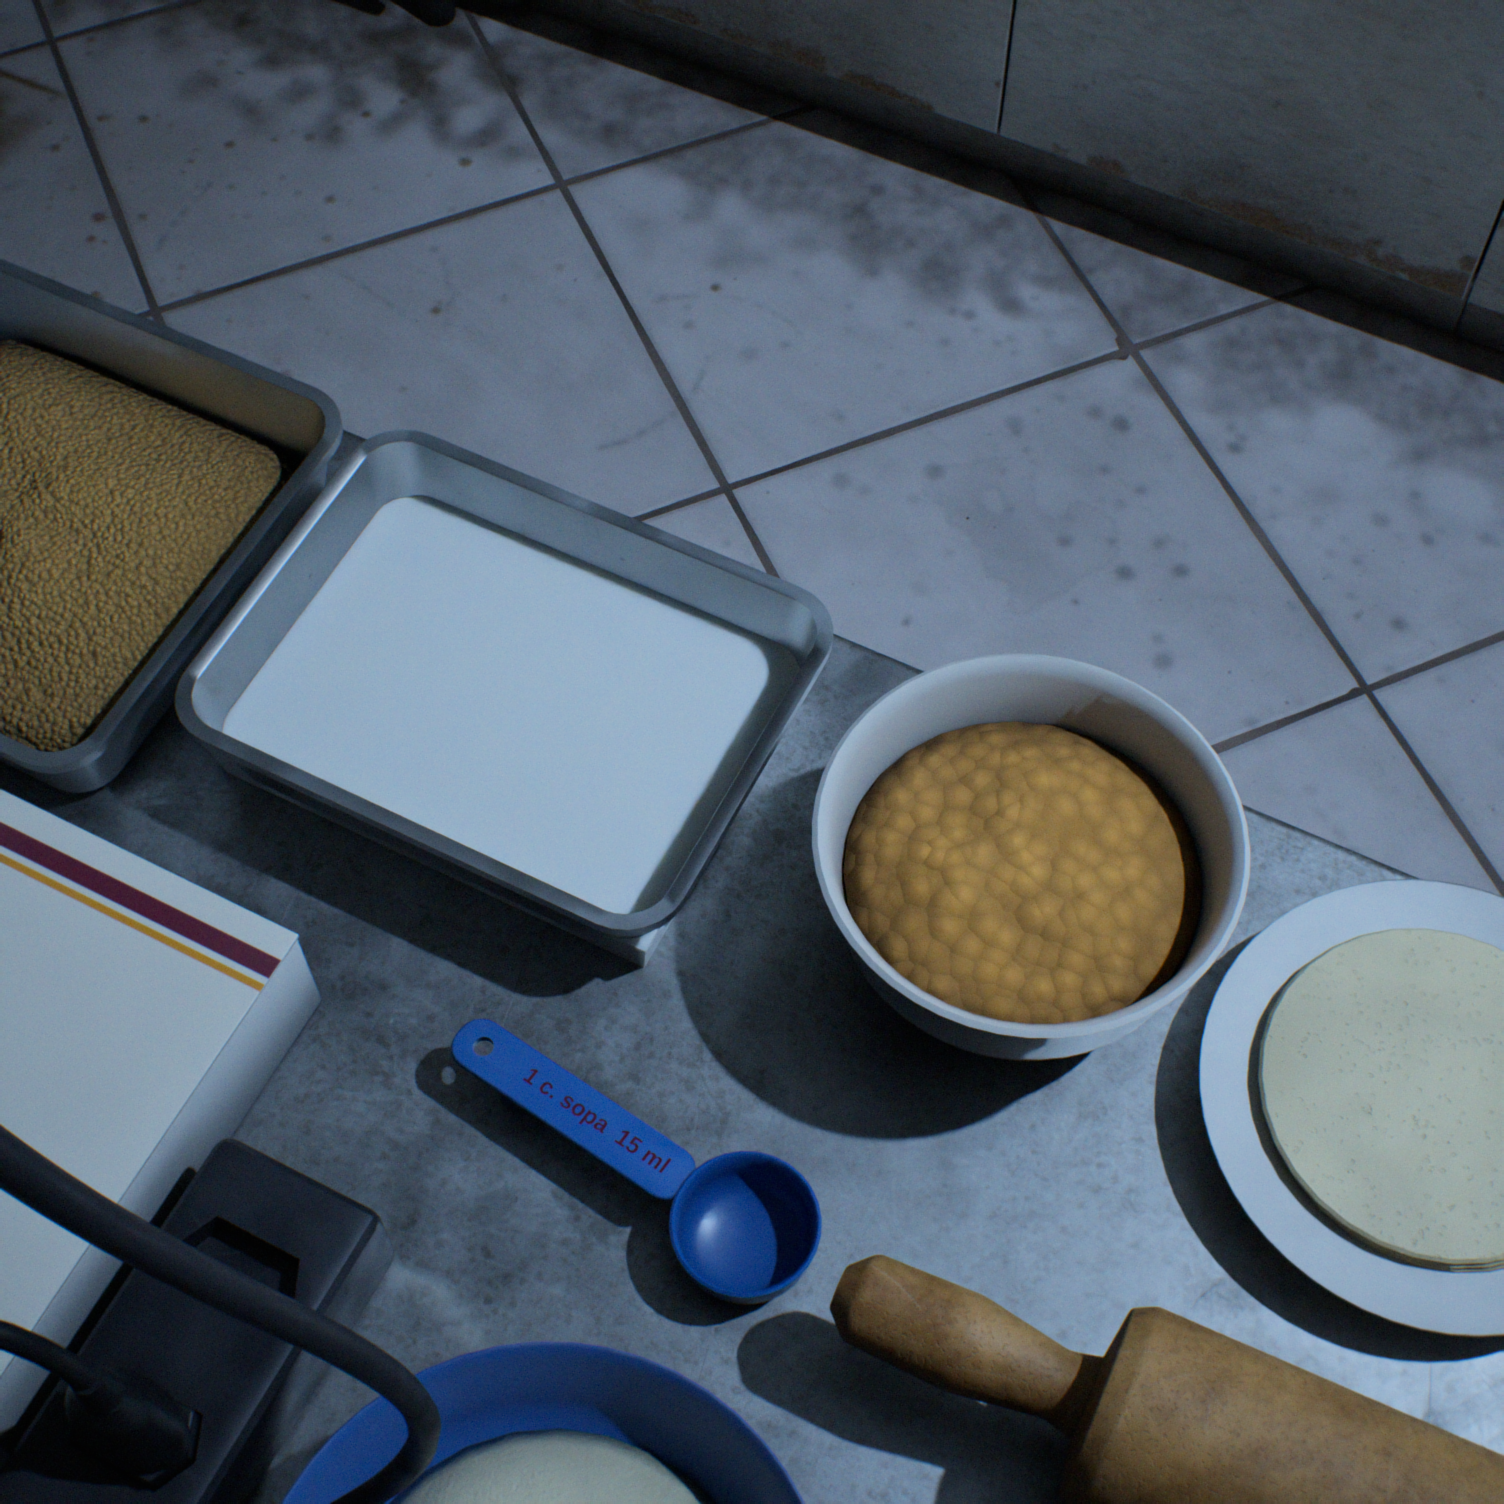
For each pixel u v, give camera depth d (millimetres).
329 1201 573
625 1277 598
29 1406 564
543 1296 595
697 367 1887
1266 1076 607
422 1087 626
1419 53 1627
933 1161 615
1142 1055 632
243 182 2002
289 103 2056
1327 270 1917
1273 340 1905
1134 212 1970
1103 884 606
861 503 1812
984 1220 606
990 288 1935
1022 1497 567
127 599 686
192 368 723
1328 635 1745
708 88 2066
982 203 1989
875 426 1854
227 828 670
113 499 702
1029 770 626
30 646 679
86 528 697
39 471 708
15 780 678
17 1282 553
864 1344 551
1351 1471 511
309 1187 576
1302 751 1689
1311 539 1794
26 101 2059
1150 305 1926
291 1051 632
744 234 1969
